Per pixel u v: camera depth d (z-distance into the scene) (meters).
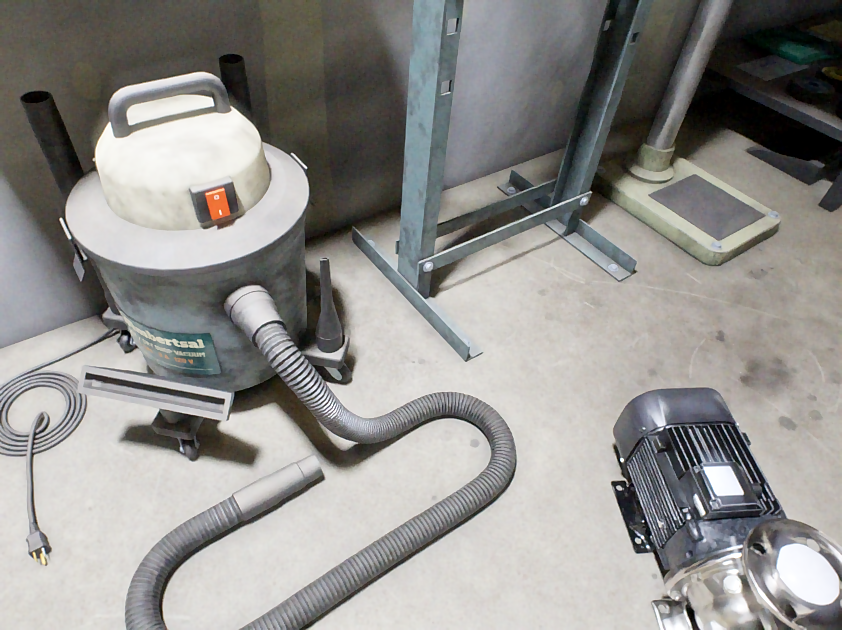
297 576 0.942
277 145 1.287
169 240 0.828
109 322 1.169
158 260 0.815
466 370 1.256
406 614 0.914
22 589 0.903
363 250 1.489
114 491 1.020
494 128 1.664
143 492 1.022
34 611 0.883
